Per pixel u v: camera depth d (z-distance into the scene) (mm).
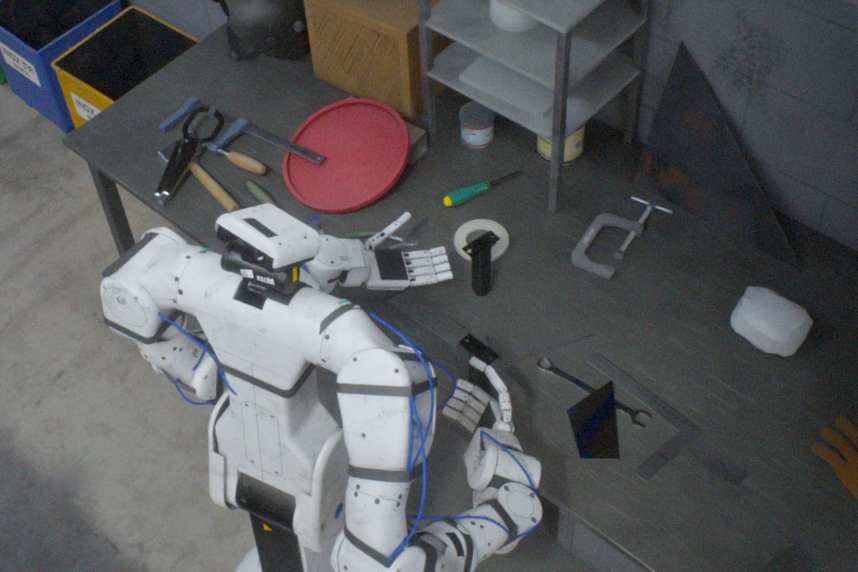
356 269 2357
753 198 2478
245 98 3035
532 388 2364
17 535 3339
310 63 3087
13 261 4018
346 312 1756
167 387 3595
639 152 2729
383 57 2805
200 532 3266
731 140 2473
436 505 2945
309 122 2864
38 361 3727
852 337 2337
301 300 1781
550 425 2305
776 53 2329
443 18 2573
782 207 2560
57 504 3386
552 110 2540
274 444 1977
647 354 2378
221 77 3100
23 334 3806
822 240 2498
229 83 3081
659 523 2145
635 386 2331
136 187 2883
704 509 2150
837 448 2154
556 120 2449
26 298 3903
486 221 2645
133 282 1897
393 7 2762
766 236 2483
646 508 2167
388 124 2778
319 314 1760
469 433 2318
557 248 2582
